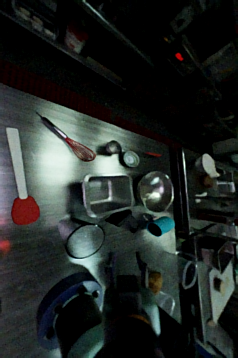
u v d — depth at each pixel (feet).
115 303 0.397
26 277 1.012
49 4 3.661
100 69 4.648
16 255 0.993
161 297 1.916
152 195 2.074
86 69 5.045
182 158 2.710
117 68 5.017
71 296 1.052
